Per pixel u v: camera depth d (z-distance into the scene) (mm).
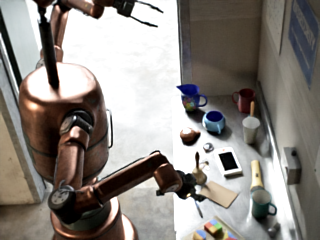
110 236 2475
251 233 1811
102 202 1575
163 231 2940
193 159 2139
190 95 2305
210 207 1923
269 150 2147
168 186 1518
